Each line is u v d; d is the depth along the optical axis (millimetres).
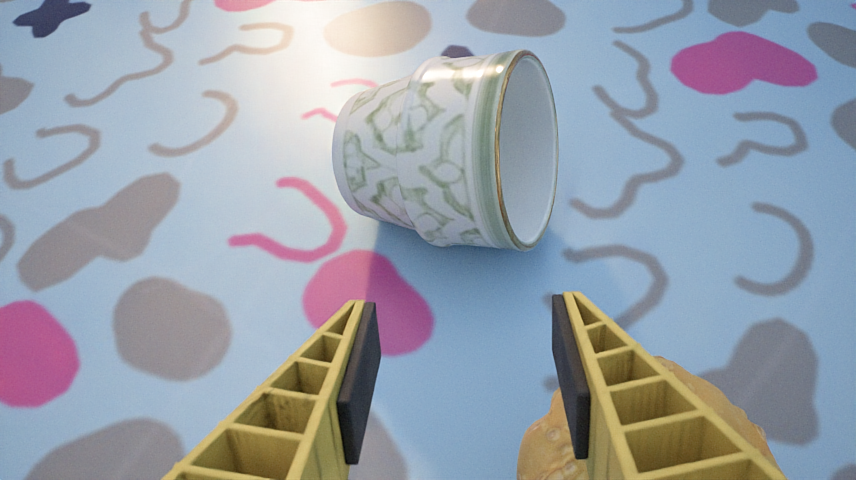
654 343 236
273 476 88
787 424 214
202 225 277
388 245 267
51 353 241
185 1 383
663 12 359
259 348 240
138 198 287
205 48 353
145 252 269
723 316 241
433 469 211
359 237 270
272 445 86
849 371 225
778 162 287
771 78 323
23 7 392
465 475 210
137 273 263
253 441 87
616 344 106
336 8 370
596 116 308
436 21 358
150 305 253
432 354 236
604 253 260
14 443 219
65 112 326
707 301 245
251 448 87
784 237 262
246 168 296
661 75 325
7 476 212
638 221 270
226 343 242
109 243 273
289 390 103
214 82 334
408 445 216
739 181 281
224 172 295
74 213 284
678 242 262
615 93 318
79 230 278
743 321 239
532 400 224
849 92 315
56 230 278
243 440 87
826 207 271
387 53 343
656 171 286
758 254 257
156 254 268
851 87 318
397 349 238
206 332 245
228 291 256
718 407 148
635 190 280
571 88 321
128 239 273
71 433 221
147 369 236
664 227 267
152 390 231
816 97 313
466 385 229
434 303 249
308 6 373
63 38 367
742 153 291
